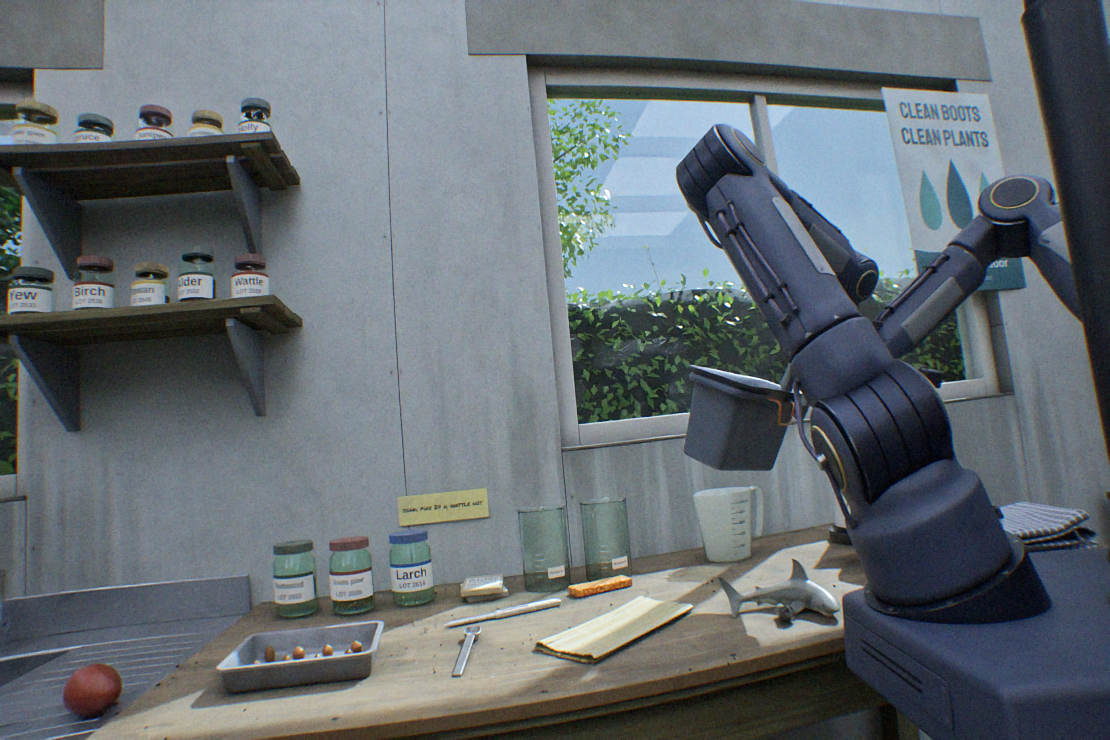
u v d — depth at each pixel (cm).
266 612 113.0
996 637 44.3
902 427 51.5
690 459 142.3
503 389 137.1
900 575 51.6
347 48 141.1
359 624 88.8
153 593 117.6
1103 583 53.1
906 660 48.0
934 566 49.5
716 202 67.0
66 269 120.3
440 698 67.4
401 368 134.0
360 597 107.7
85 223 126.0
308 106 137.7
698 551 135.0
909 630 48.6
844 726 140.5
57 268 123.9
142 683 82.8
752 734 71.9
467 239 140.0
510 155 144.3
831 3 167.3
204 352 127.2
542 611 100.9
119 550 119.2
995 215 77.9
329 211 135.5
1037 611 47.6
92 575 117.6
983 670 39.4
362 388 132.0
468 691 68.9
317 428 129.4
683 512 140.4
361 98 140.1
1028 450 159.6
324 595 125.2
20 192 118.9
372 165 138.5
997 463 157.2
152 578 119.6
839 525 122.9
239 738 59.4
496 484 134.2
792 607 83.1
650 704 67.5
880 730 141.9
